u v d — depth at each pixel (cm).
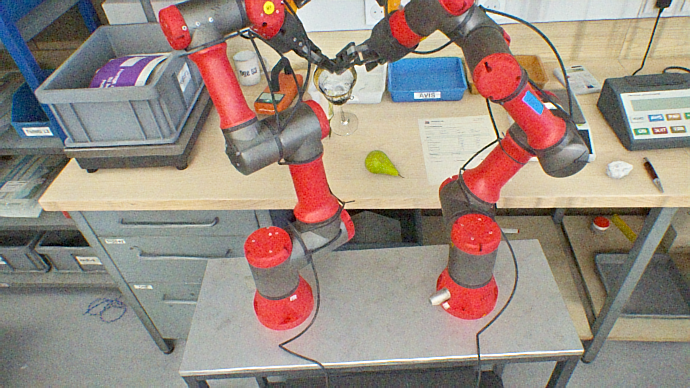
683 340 163.4
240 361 94.2
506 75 64.8
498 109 143.1
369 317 99.5
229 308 103.6
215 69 72.8
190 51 70.9
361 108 148.6
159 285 158.0
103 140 124.5
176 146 124.2
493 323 96.6
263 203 121.8
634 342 180.6
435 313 99.2
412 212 187.4
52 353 194.1
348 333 97.1
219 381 180.2
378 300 102.5
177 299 163.1
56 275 206.3
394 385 141.8
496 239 86.3
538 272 105.1
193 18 69.4
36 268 204.7
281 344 94.3
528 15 148.5
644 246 131.4
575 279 185.5
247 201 121.6
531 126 73.2
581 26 153.1
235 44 164.4
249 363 93.7
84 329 201.5
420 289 103.9
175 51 126.7
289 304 95.8
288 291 94.1
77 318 205.9
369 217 181.7
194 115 134.8
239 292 106.6
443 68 160.8
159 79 116.0
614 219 201.9
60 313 208.5
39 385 184.2
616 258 186.0
